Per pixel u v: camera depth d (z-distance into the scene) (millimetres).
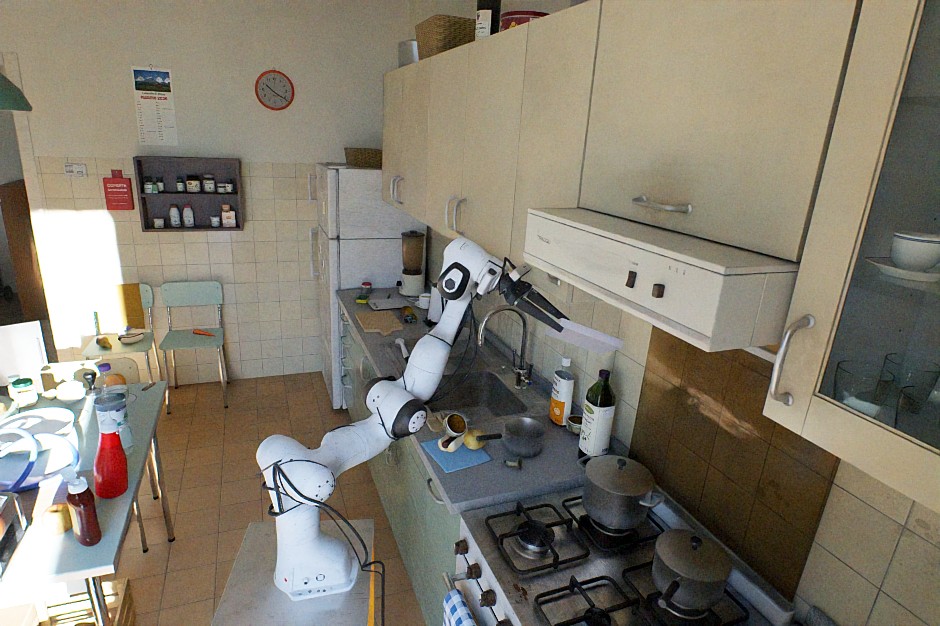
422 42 2514
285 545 1365
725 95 898
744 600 1247
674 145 1014
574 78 1306
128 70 3240
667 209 991
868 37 682
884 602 1028
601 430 1642
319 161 3805
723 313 777
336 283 3374
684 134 989
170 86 3331
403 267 3502
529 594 1235
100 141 3299
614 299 988
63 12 3041
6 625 1989
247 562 1479
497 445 1776
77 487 1338
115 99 3261
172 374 3882
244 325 3962
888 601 1021
